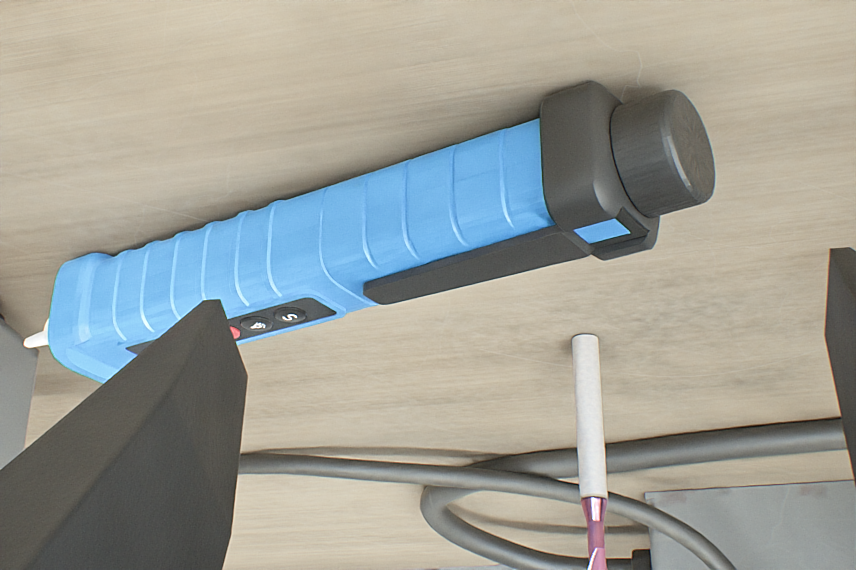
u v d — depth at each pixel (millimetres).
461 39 205
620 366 323
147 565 94
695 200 204
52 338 266
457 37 204
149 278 257
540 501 429
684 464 363
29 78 218
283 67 213
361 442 381
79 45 209
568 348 314
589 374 300
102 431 93
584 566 432
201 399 105
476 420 361
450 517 423
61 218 262
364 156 237
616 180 204
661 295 286
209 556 105
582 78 213
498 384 336
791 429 351
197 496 103
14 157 241
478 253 218
